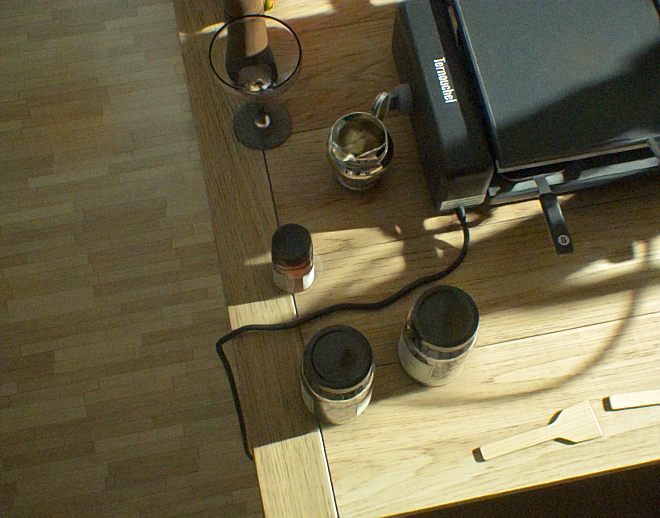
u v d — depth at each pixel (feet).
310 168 3.920
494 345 3.666
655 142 3.543
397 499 3.453
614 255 3.809
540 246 3.817
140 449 5.921
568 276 3.773
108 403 6.019
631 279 3.774
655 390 3.601
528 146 3.555
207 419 5.995
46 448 5.912
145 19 7.044
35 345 6.145
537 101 3.625
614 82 3.661
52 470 5.865
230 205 3.854
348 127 3.829
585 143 3.565
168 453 5.915
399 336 3.672
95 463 5.885
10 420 5.970
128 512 5.784
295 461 3.494
